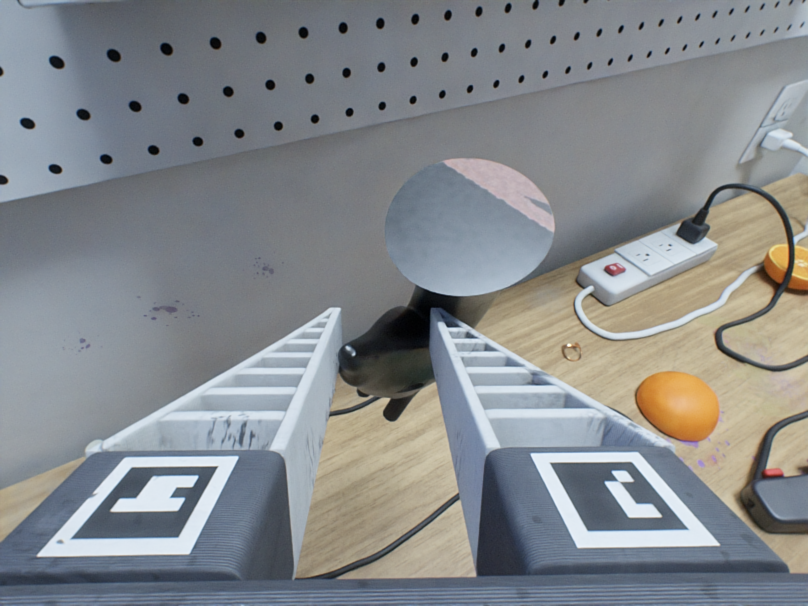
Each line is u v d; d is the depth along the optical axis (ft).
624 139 1.625
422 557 1.083
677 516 0.187
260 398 0.299
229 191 1.026
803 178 2.486
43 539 0.174
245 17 0.764
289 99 0.888
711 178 2.165
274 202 1.100
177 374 1.310
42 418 1.180
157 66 0.749
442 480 1.223
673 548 0.173
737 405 1.401
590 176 1.671
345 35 0.862
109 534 0.176
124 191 0.917
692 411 1.275
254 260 1.182
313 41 0.841
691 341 1.597
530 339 1.603
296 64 0.853
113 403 1.264
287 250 1.213
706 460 1.267
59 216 0.888
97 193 0.894
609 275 1.728
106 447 0.232
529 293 1.783
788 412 1.383
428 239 0.458
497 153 1.361
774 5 1.434
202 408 0.299
